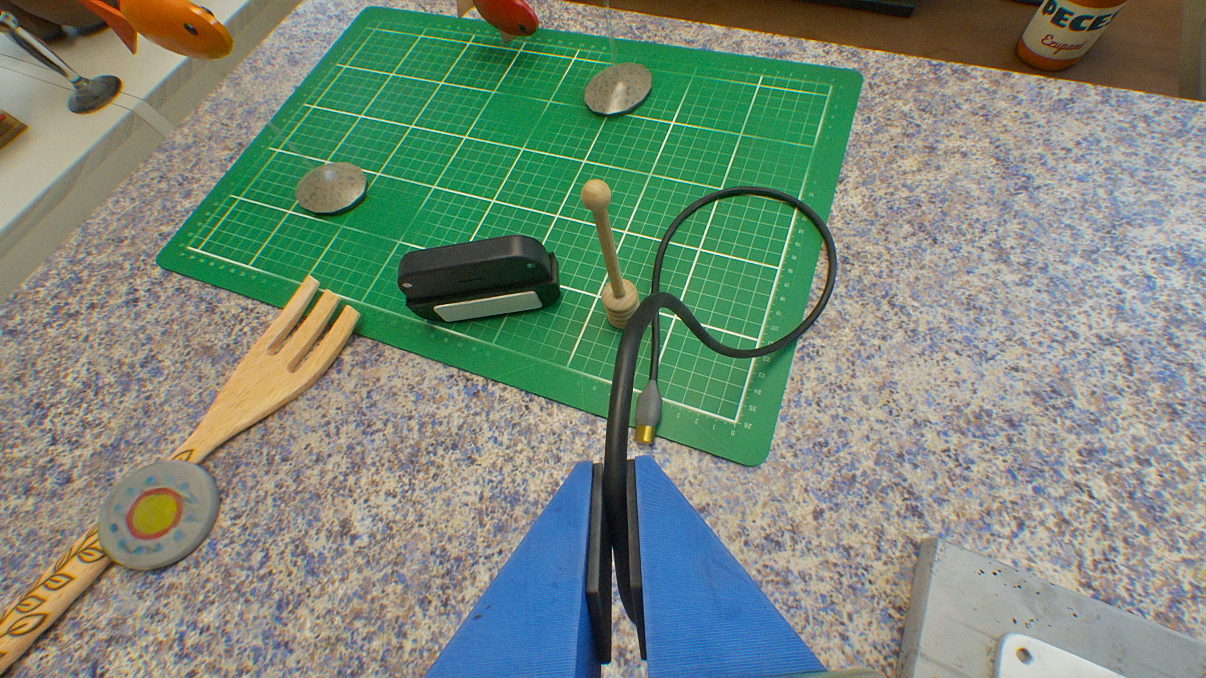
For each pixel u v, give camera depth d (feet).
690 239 1.004
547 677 0.189
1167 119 0.997
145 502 0.861
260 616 0.808
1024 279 0.892
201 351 1.043
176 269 1.137
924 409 0.819
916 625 0.663
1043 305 0.868
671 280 0.969
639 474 0.311
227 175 1.250
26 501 0.945
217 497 0.887
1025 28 1.594
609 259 0.755
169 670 0.790
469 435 0.895
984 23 1.625
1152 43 1.506
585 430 0.873
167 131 1.919
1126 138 0.990
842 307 0.912
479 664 0.198
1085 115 1.025
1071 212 0.937
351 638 0.778
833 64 1.171
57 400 1.035
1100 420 0.780
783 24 1.738
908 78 1.125
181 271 1.133
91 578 0.847
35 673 0.813
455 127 1.224
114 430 0.988
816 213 0.977
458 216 1.103
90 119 1.804
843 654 0.694
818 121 1.093
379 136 1.243
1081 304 0.861
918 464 0.785
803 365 0.875
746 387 0.862
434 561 0.811
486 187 1.129
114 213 1.253
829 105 1.108
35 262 1.711
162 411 0.993
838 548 0.750
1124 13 1.570
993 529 0.736
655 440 0.851
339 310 1.034
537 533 0.269
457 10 1.314
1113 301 0.857
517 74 1.279
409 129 1.241
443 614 0.777
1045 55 1.472
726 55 1.215
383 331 1.000
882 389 0.841
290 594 0.817
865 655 0.691
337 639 0.780
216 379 1.009
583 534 0.264
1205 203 0.912
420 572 0.807
